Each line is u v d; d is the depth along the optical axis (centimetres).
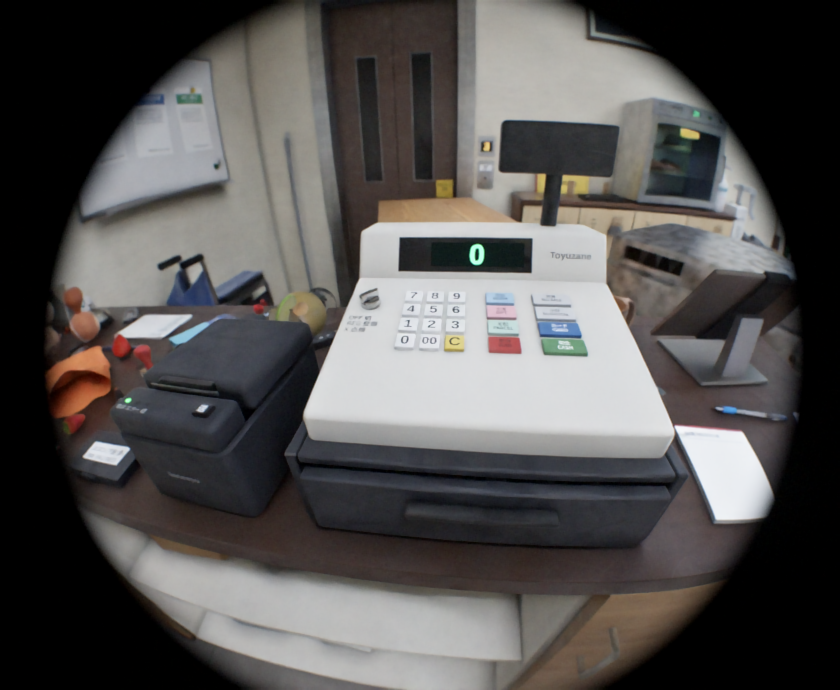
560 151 36.7
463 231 39.2
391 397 27.4
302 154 190.4
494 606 60.0
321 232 215.3
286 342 36.0
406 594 62.5
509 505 25.1
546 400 26.4
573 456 25.7
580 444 25.0
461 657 52.8
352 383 28.6
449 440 26.2
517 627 56.4
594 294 35.9
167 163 122.9
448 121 183.5
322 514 28.8
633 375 27.7
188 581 62.4
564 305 34.4
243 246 184.0
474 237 38.8
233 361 32.7
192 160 136.9
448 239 39.1
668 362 54.2
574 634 34.3
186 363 32.5
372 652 81.1
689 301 45.1
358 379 28.9
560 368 28.7
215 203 157.6
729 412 42.2
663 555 27.4
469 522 24.5
